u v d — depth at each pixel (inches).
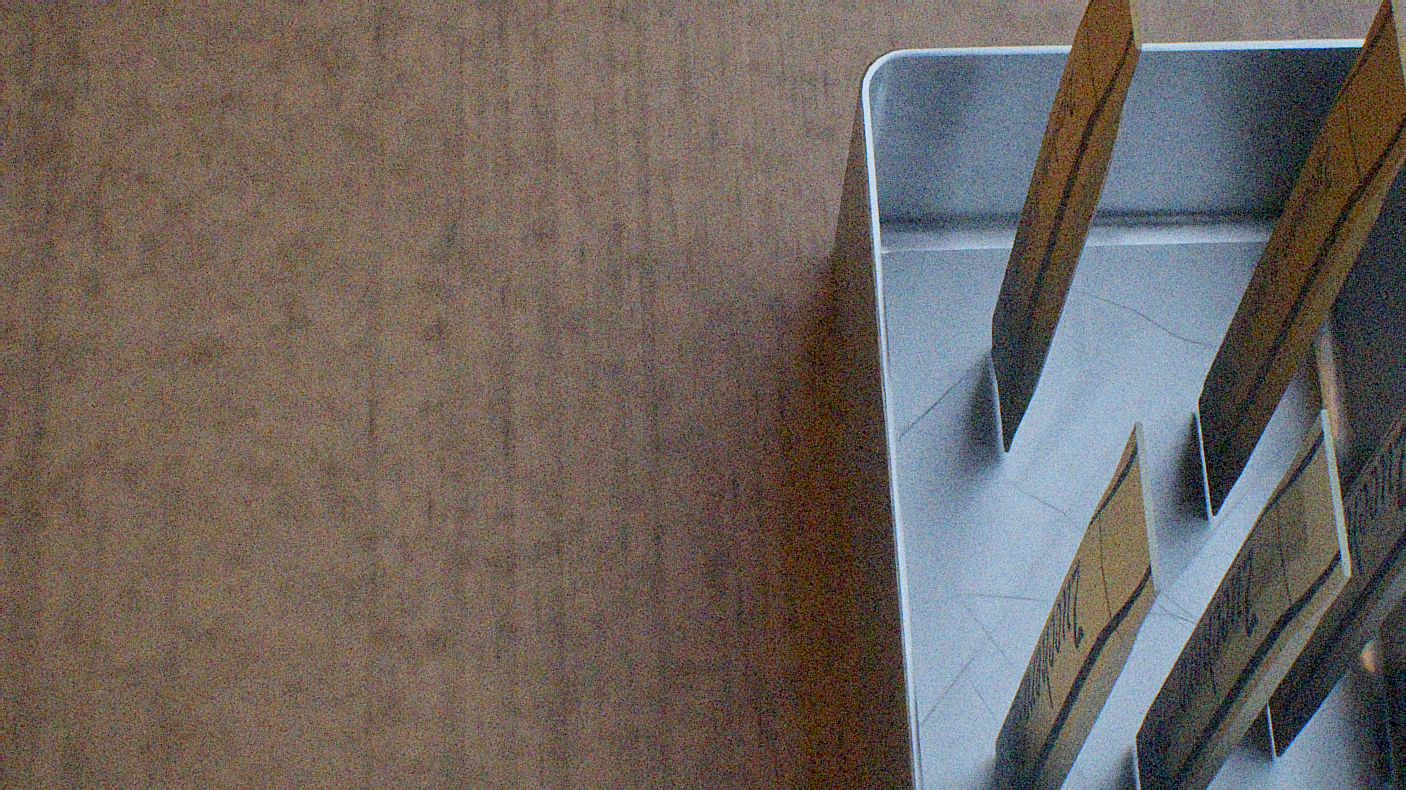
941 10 16.34
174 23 16.13
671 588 14.87
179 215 15.64
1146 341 15.45
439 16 16.21
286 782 14.38
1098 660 11.30
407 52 16.10
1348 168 11.92
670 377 15.35
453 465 15.10
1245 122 14.72
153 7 16.17
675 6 16.29
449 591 14.82
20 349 15.28
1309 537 10.86
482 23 16.20
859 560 14.51
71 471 15.01
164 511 14.94
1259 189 15.42
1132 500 10.74
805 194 15.83
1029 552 14.94
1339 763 14.53
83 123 15.85
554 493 15.06
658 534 14.99
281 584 14.80
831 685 14.69
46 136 15.81
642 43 16.18
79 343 15.31
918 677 14.64
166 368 15.27
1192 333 15.48
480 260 15.59
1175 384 15.36
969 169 15.05
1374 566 12.27
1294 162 15.15
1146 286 15.59
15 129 15.82
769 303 15.55
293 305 15.45
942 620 14.77
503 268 15.58
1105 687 11.52
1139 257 15.66
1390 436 11.98
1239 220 15.70
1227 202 15.54
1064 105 12.43
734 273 15.62
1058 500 15.06
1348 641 12.90
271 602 14.76
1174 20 16.37
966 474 15.10
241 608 14.74
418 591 14.81
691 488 15.10
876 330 13.40
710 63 16.14
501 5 16.25
